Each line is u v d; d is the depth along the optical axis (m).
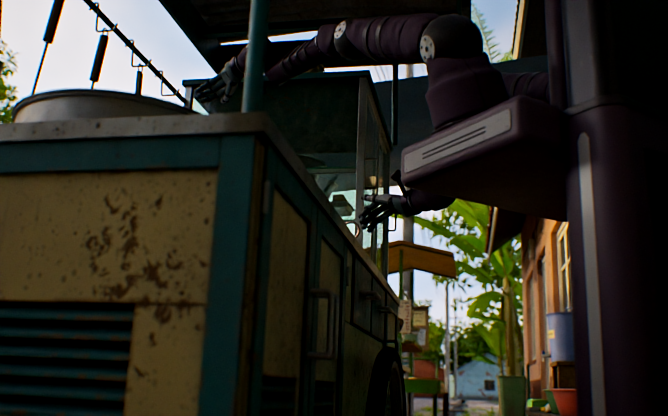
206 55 2.937
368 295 1.729
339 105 2.210
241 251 0.798
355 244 1.502
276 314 0.903
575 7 1.097
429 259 6.826
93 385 0.807
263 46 0.889
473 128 1.097
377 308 1.877
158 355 0.789
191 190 0.840
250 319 0.801
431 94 1.205
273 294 0.891
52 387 0.810
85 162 0.871
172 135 0.930
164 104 0.995
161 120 0.861
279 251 0.923
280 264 0.927
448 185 1.233
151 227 0.836
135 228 0.840
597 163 0.988
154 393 0.777
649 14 1.119
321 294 1.073
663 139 1.032
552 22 1.262
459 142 1.122
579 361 0.956
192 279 0.807
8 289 0.849
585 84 1.052
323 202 1.172
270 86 2.089
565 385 4.067
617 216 0.951
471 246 12.601
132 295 0.816
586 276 0.970
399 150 4.663
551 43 1.255
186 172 0.848
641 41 1.088
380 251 6.558
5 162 0.894
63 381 0.819
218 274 0.796
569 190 1.028
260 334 0.813
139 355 0.793
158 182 0.851
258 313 0.806
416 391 5.985
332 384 1.287
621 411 0.885
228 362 0.765
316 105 2.217
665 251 0.969
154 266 0.821
